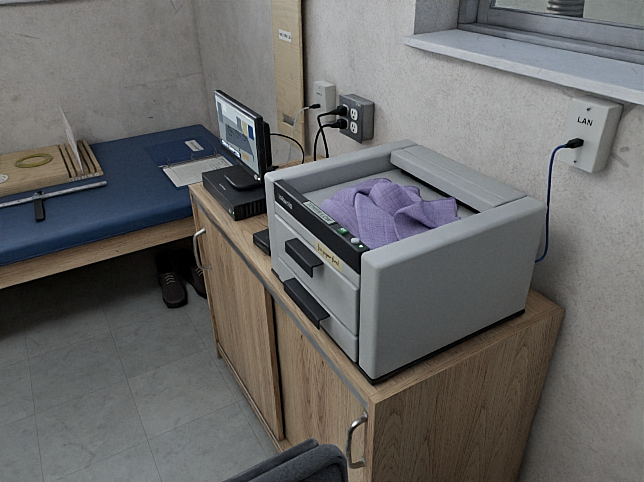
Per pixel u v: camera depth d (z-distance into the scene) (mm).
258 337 1409
